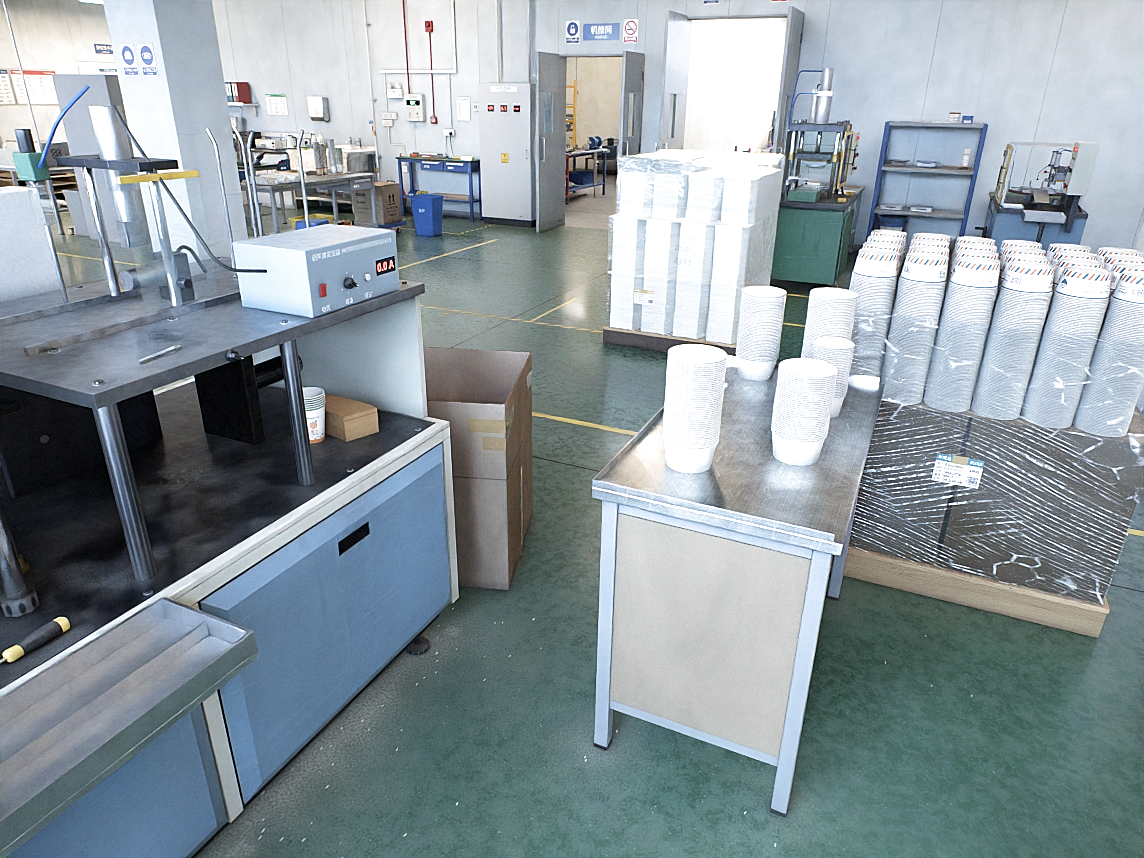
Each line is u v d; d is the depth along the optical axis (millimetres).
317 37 11397
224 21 12009
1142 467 2411
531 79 10226
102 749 1144
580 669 2456
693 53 10255
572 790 2027
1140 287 2261
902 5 8191
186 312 1837
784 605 1745
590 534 3215
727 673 1882
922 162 8350
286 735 1858
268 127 12380
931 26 8148
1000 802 2012
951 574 2776
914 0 8131
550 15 9818
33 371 1445
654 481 1855
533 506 3428
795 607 1734
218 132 7494
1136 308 2276
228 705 1686
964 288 2455
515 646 2554
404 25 10689
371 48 11079
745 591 1776
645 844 1884
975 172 8041
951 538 2750
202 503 1831
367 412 2186
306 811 1956
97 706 1254
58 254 8483
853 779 2074
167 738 1527
